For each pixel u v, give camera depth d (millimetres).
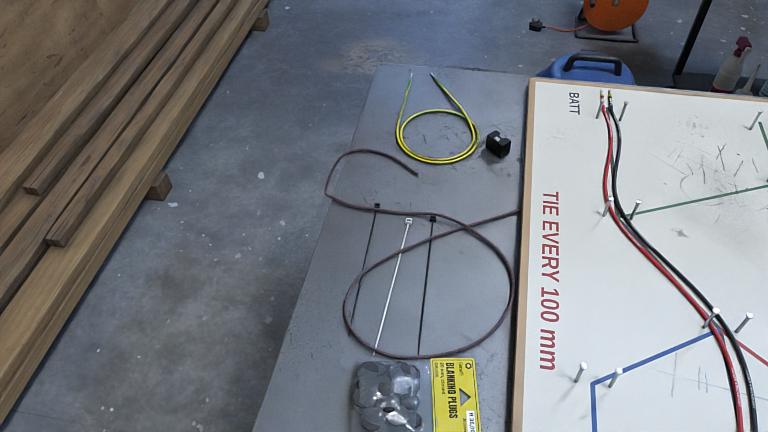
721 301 671
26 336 1525
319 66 2577
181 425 1527
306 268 1853
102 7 2694
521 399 600
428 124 914
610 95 916
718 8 2818
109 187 1879
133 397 1581
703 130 865
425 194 815
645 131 867
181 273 1851
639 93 926
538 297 680
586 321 658
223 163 2181
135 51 2393
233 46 2499
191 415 1545
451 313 688
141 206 2046
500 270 727
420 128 908
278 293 1793
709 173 806
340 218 789
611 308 668
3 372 1460
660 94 924
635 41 2630
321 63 2592
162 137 2042
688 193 783
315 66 2578
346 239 765
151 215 2017
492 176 835
